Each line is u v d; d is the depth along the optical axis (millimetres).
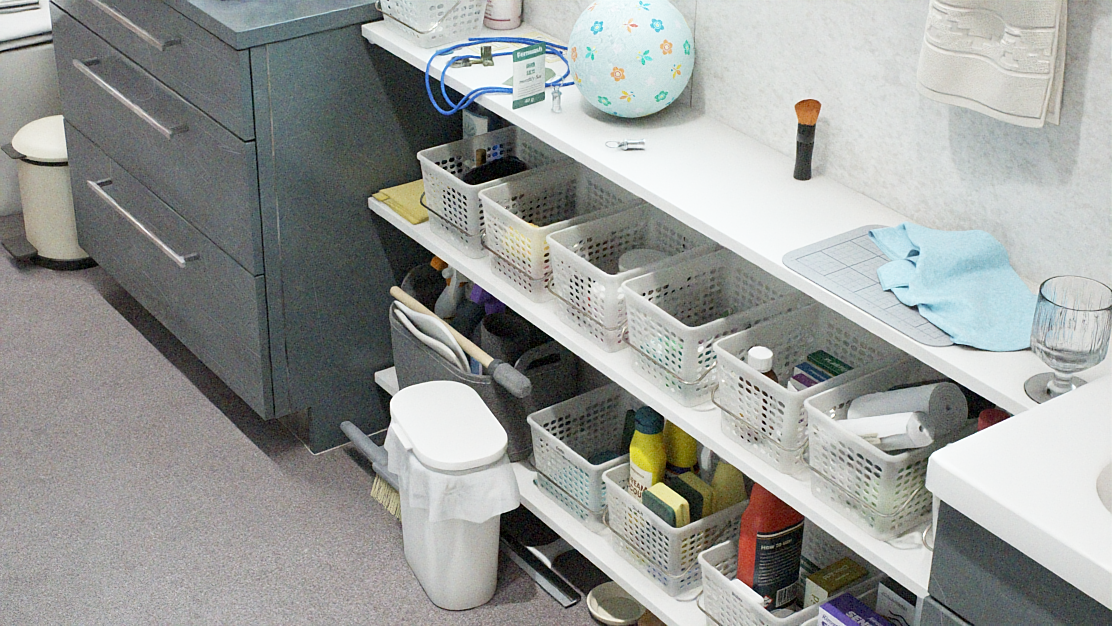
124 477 3149
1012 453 1760
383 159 3045
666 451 2699
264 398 3102
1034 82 2035
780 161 2469
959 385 2211
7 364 3471
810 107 2363
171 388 3405
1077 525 1658
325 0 2906
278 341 3069
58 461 3188
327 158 2977
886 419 2172
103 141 3395
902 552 2211
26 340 3550
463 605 2841
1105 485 1750
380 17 2922
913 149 2286
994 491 1703
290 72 2868
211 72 2903
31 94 3879
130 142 3282
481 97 2663
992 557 1742
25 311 3650
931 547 2221
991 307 2106
